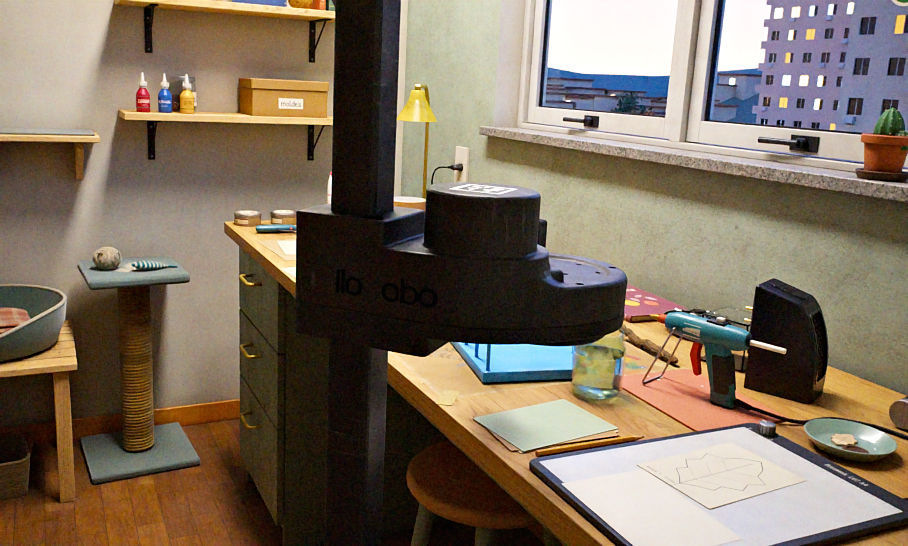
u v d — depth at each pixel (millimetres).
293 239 2084
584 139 1884
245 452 2262
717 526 775
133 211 2500
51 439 2527
